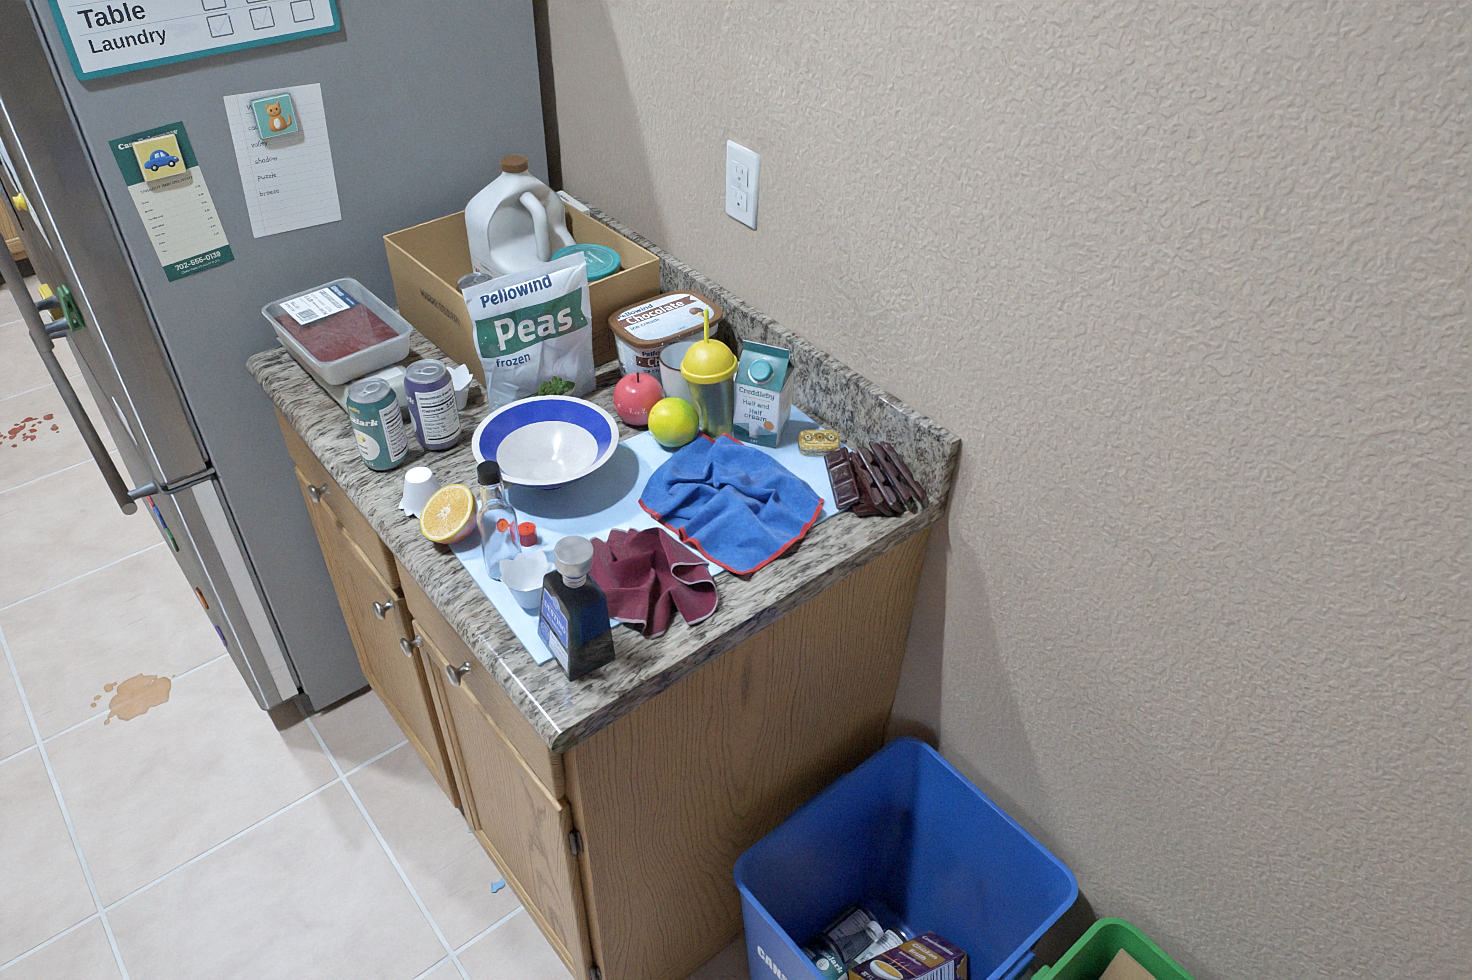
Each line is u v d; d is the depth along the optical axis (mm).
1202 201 941
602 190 1776
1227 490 1046
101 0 1248
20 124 1268
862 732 1693
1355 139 817
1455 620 912
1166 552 1141
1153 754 1286
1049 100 1022
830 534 1325
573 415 1407
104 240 1404
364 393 1330
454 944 1811
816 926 1780
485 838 1774
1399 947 1106
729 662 1270
